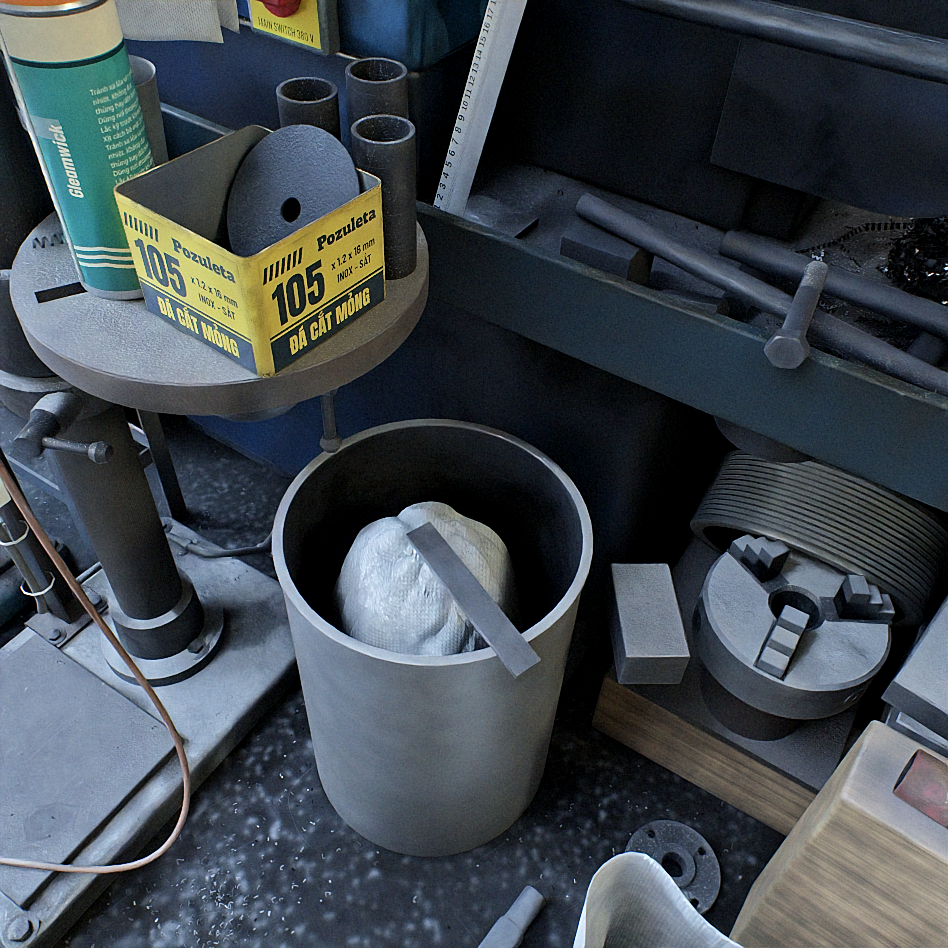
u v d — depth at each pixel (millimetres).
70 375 559
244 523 1262
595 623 1096
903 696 724
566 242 704
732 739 922
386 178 561
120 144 522
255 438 1283
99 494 841
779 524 850
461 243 701
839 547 828
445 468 899
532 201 857
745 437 698
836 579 858
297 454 1244
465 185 755
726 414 658
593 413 874
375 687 713
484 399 952
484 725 762
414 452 880
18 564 975
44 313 576
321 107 579
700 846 958
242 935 895
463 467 894
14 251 655
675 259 672
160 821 948
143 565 929
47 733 972
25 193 638
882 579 828
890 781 653
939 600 918
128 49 936
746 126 736
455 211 772
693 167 805
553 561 883
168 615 996
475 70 702
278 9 733
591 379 848
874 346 608
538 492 856
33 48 473
